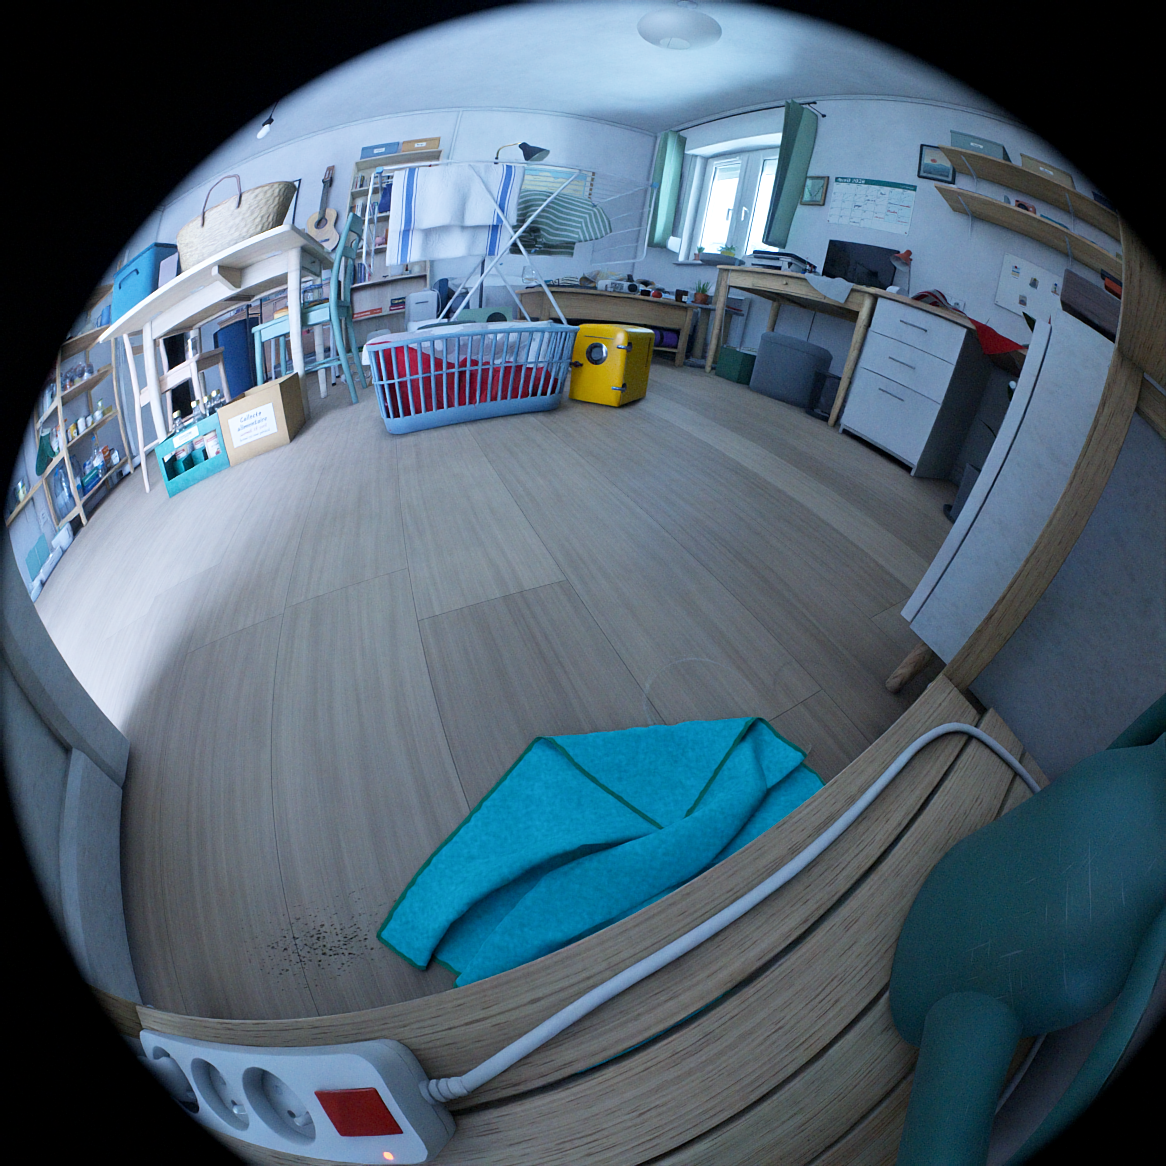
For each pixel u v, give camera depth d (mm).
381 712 332
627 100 1008
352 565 469
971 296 956
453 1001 113
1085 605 189
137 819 150
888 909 160
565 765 329
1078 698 206
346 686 342
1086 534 174
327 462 717
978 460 1386
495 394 905
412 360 748
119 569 369
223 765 243
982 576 283
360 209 1226
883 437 1363
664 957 137
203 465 654
